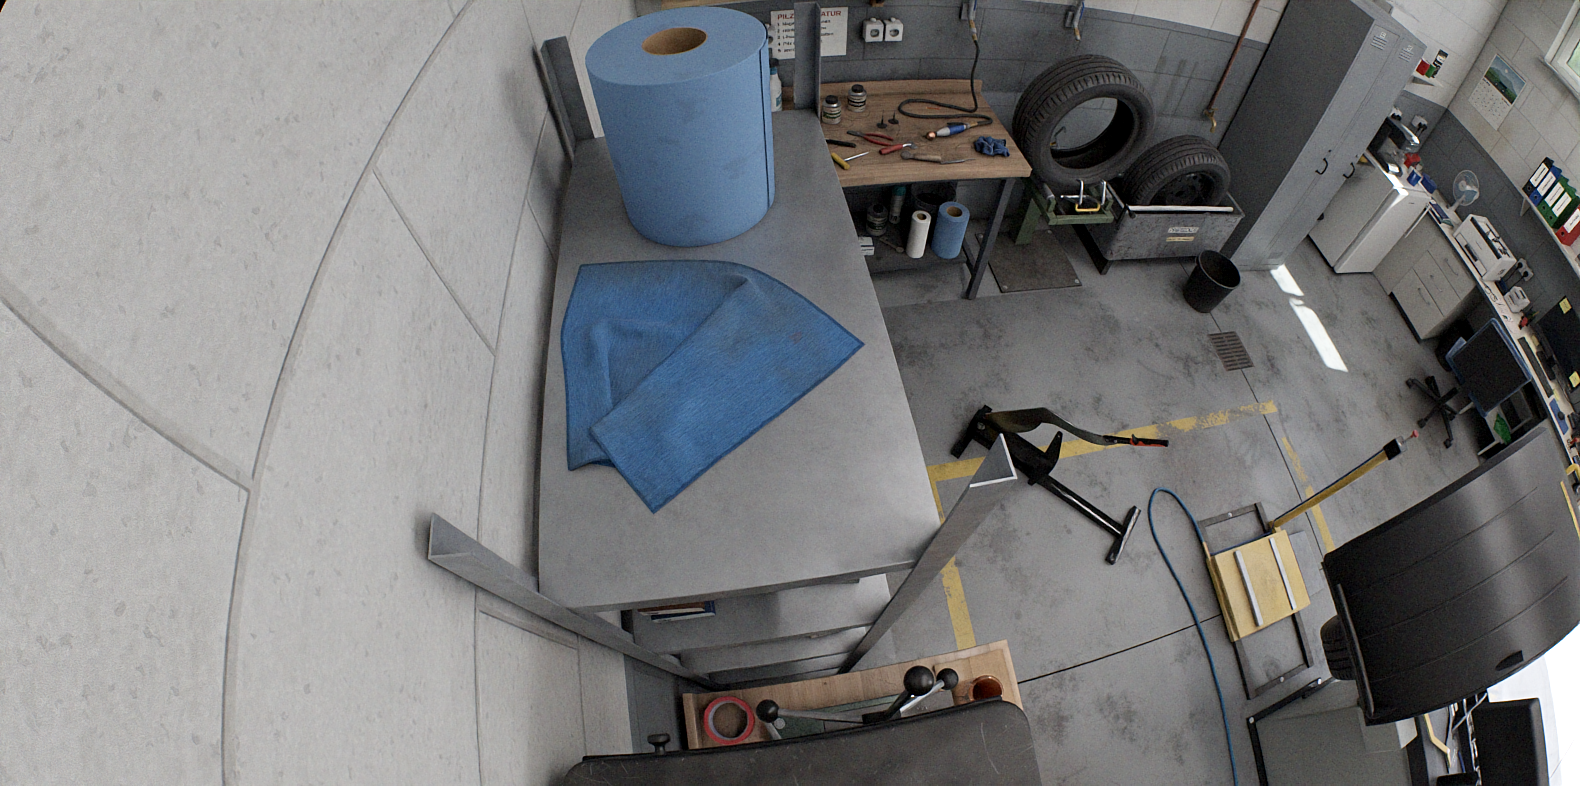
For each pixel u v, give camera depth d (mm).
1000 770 432
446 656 366
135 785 96
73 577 99
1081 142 2671
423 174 415
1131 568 2135
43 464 92
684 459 590
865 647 1138
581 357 655
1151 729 1809
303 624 229
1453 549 779
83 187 107
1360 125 1911
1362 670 950
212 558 176
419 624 342
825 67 2204
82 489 110
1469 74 1894
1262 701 1799
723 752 449
